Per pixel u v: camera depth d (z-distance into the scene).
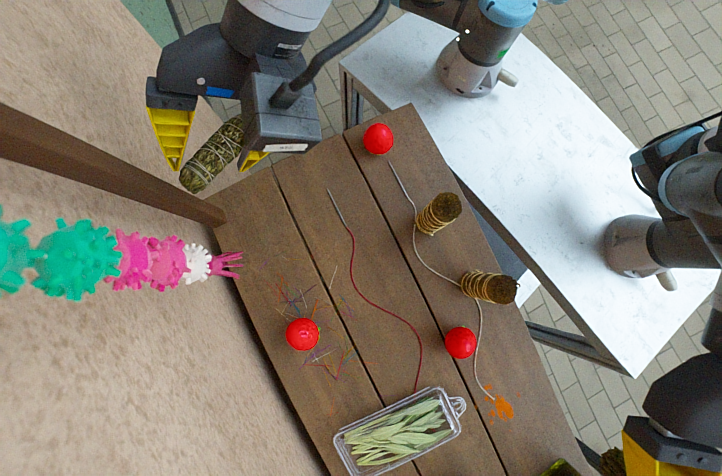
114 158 0.252
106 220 0.295
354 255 0.511
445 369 0.488
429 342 0.494
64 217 0.240
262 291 0.504
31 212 0.211
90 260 0.131
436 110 0.592
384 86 0.598
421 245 0.513
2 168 0.205
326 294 0.504
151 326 0.295
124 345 0.247
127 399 0.222
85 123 0.320
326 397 0.483
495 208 0.569
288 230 0.516
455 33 0.616
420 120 0.539
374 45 0.610
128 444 0.203
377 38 0.613
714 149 0.217
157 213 0.412
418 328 0.497
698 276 0.553
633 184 0.576
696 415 0.170
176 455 0.239
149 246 0.213
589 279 0.552
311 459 0.505
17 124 0.165
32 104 0.256
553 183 0.575
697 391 0.173
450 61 0.563
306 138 0.186
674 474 0.187
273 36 0.184
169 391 0.273
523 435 0.473
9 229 0.102
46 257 0.124
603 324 0.542
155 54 0.682
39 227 0.212
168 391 0.272
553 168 0.579
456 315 0.499
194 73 0.202
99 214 0.288
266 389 0.490
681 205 0.250
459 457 0.469
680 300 0.547
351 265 0.507
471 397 0.491
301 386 0.485
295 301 0.501
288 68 0.199
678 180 0.246
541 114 0.593
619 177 0.578
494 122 0.590
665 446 0.175
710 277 0.552
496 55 0.484
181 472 0.235
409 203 0.521
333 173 0.527
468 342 0.443
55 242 0.127
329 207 0.520
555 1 0.189
